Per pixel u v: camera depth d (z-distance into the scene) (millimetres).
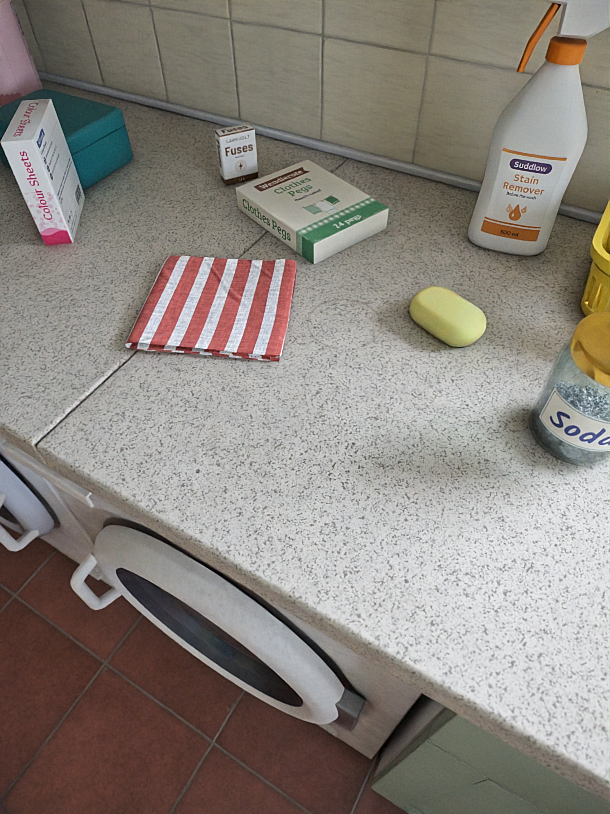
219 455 468
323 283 615
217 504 438
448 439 475
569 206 689
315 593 390
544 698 345
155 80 896
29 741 1104
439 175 746
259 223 688
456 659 360
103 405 505
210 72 832
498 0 583
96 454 470
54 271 637
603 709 340
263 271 616
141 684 1171
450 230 679
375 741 892
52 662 1201
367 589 392
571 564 401
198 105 886
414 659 361
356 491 443
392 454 466
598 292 537
